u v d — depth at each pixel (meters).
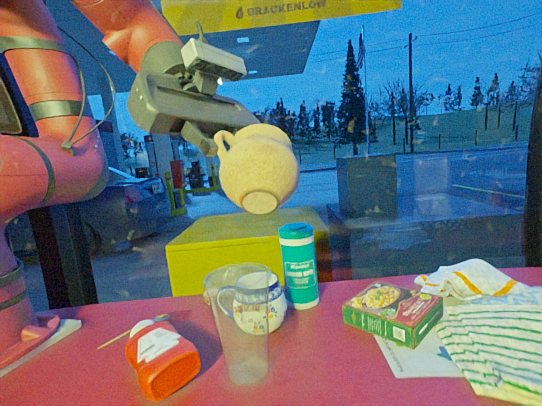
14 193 0.545
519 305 0.532
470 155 16.391
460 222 0.931
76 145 0.664
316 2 0.745
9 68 0.735
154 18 0.469
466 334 0.496
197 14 0.751
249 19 0.752
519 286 0.609
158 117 0.365
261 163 0.371
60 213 0.805
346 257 1.025
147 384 0.427
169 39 0.464
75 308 0.775
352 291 0.709
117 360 0.549
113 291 3.235
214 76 0.434
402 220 0.968
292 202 7.537
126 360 0.546
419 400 0.406
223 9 0.749
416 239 0.941
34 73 0.656
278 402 0.420
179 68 0.446
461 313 0.543
